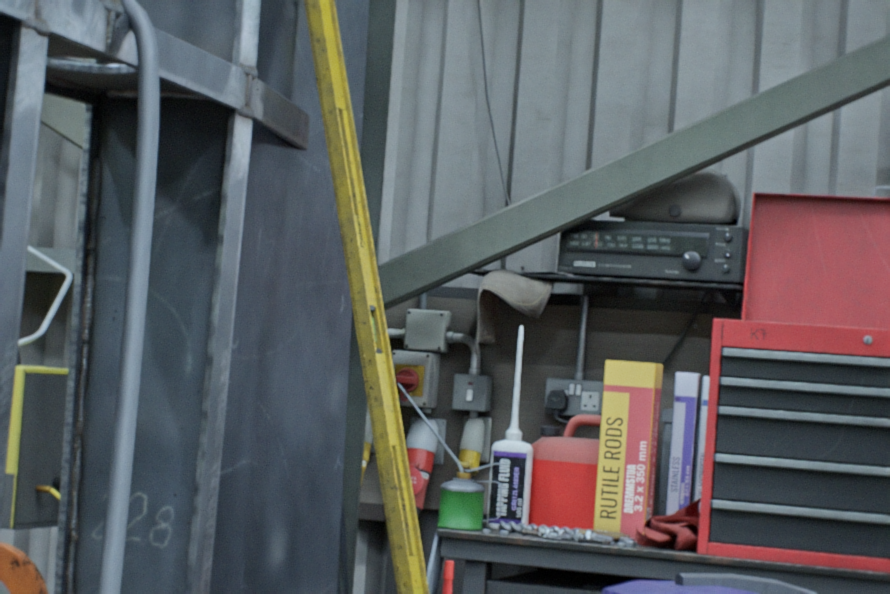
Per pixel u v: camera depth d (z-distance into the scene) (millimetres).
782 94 4873
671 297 5265
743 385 4619
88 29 2206
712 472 4650
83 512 2717
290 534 3150
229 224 2664
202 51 2526
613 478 4840
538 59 5409
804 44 5208
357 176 3012
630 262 5048
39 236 5832
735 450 4638
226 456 2925
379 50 5267
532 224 5044
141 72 2278
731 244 4974
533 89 5408
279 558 3117
